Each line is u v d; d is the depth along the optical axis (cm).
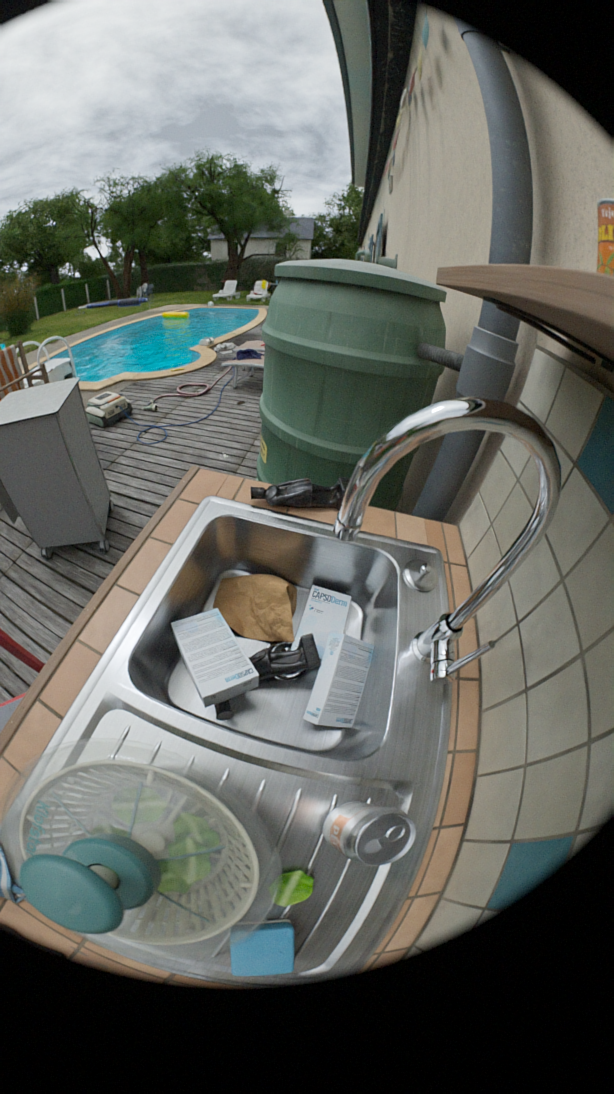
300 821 18.7
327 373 63.9
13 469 116.9
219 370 401.0
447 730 24.0
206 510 58.8
